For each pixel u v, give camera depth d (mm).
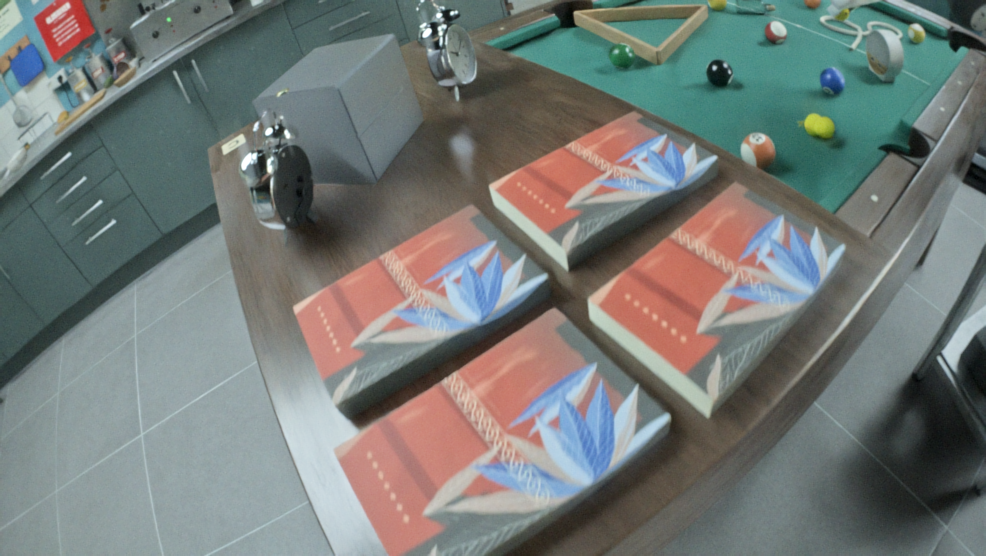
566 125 681
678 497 330
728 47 918
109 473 1428
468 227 533
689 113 769
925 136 559
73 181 1748
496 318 457
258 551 1171
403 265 515
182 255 2279
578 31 1092
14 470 1495
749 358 357
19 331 1848
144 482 1383
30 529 1260
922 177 506
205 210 2292
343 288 511
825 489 964
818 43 885
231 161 867
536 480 334
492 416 378
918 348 1111
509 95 776
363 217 635
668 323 399
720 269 423
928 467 878
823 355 379
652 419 346
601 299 431
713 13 1062
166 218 2129
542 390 385
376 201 653
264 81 2070
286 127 585
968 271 1202
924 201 478
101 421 1617
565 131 671
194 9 1769
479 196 611
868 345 1181
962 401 841
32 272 1787
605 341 434
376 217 629
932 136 554
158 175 2003
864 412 1057
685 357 373
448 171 662
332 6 2041
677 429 362
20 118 1754
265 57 2010
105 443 1532
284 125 586
